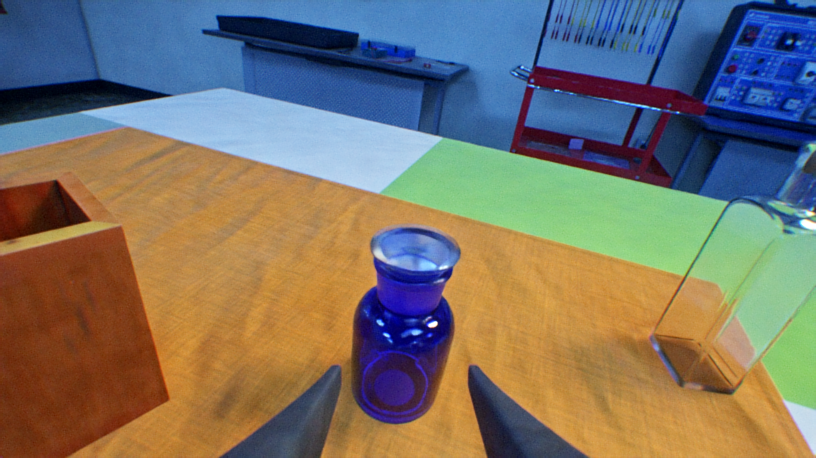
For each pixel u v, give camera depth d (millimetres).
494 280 375
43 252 153
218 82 3222
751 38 1837
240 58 3068
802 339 361
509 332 316
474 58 2575
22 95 3066
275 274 340
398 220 454
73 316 170
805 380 314
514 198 558
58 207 201
